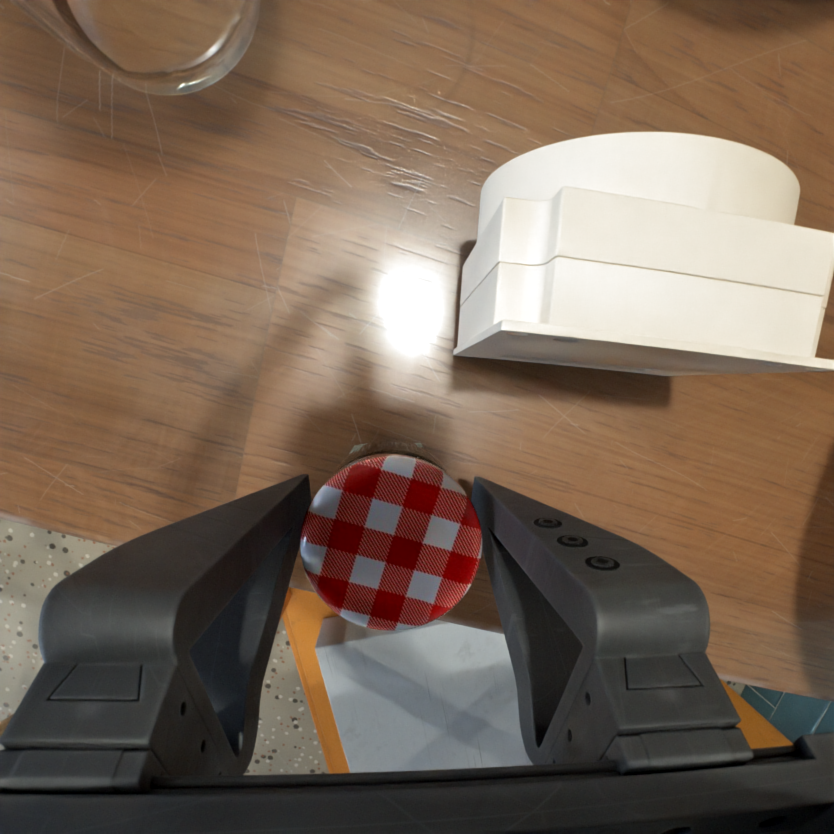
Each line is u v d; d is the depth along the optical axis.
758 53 0.148
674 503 0.189
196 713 0.078
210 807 0.058
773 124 0.154
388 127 0.144
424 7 0.136
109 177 0.140
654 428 0.180
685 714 0.070
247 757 0.104
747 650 0.213
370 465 0.118
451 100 0.144
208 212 0.145
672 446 0.182
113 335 0.152
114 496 0.166
